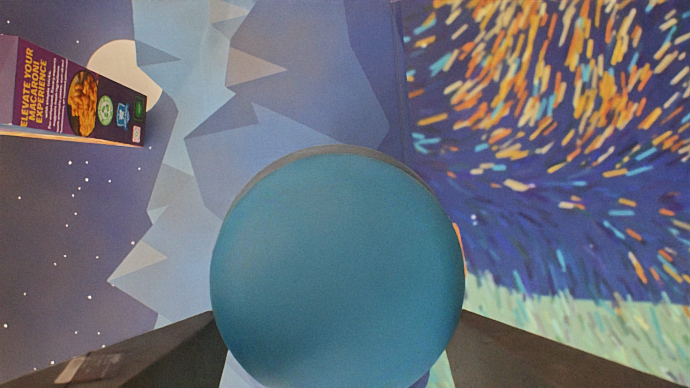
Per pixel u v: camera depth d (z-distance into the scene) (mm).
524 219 322
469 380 99
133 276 310
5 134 303
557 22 317
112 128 260
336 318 89
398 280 89
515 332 92
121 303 310
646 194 325
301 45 309
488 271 322
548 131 320
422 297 90
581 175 322
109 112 255
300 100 311
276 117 310
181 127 308
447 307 91
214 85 308
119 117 267
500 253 322
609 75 320
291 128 311
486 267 322
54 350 310
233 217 91
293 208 88
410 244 89
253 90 309
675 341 330
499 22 315
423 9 313
